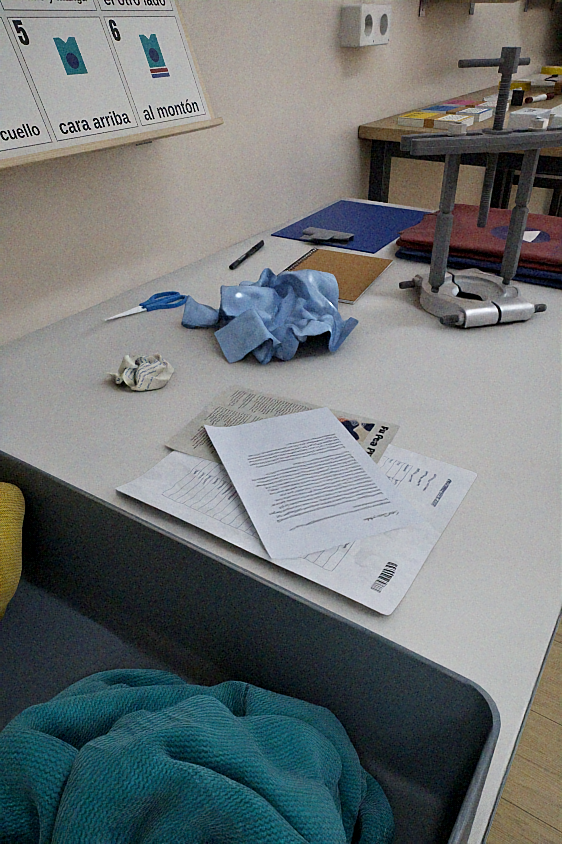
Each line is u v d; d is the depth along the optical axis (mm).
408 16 1582
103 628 466
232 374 799
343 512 575
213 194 1154
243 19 1090
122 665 440
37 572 513
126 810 234
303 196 1413
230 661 425
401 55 1610
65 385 776
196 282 1070
